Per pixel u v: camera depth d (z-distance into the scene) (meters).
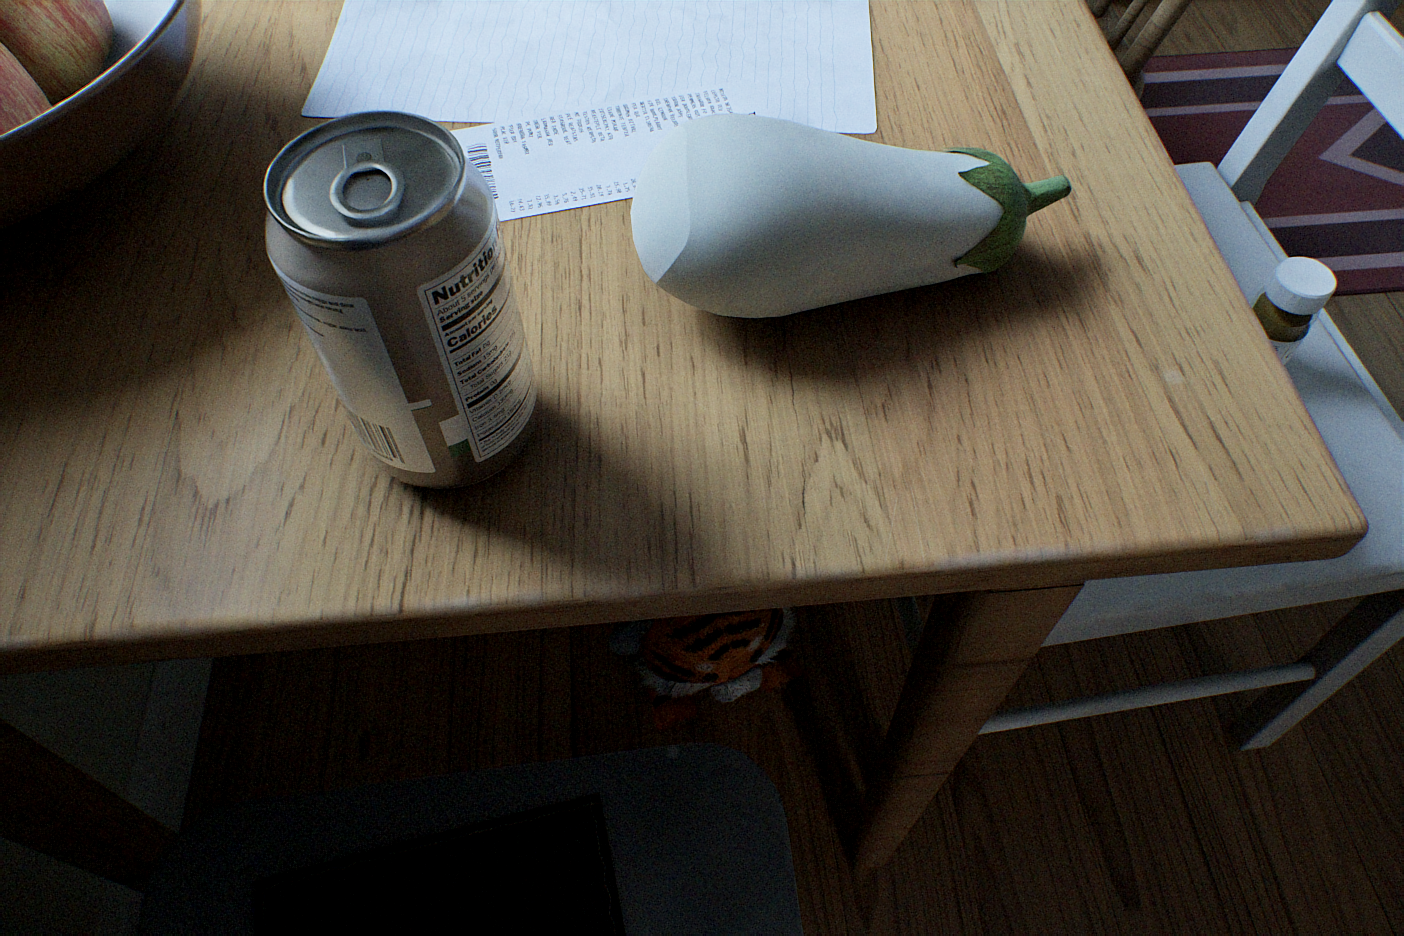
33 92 0.400
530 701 1.098
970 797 1.037
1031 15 0.531
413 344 0.290
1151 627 0.731
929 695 0.619
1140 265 0.425
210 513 0.358
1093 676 1.111
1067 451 0.371
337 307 0.276
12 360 0.399
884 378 0.391
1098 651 1.127
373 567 0.345
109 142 0.382
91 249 0.435
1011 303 0.413
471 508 0.359
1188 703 1.092
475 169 0.293
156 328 0.409
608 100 0.490
